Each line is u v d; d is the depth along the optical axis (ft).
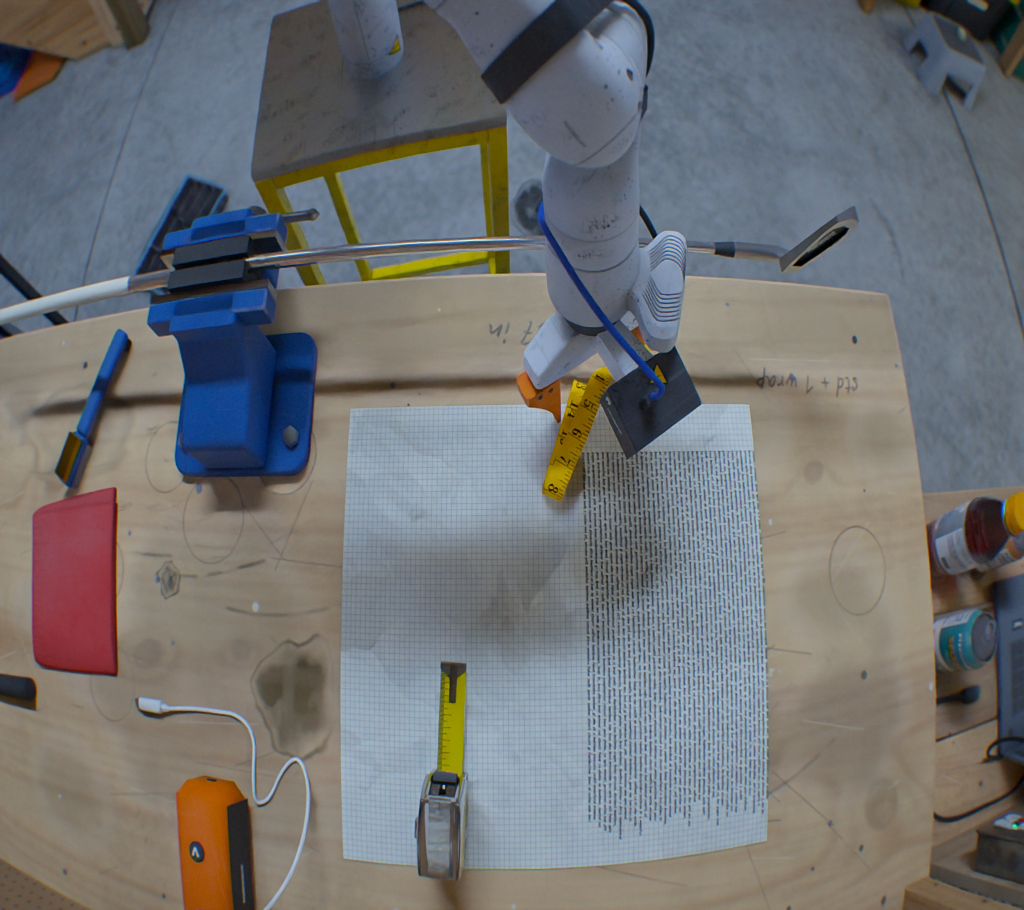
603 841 1.703
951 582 2.341
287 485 1.982
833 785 1.716
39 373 2.113
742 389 2.045
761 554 1.905
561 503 1.954
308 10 2.683
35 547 1.897
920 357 5.284
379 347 2.093
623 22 1.003
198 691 1.815
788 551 1.910
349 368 2.077
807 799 1.710
